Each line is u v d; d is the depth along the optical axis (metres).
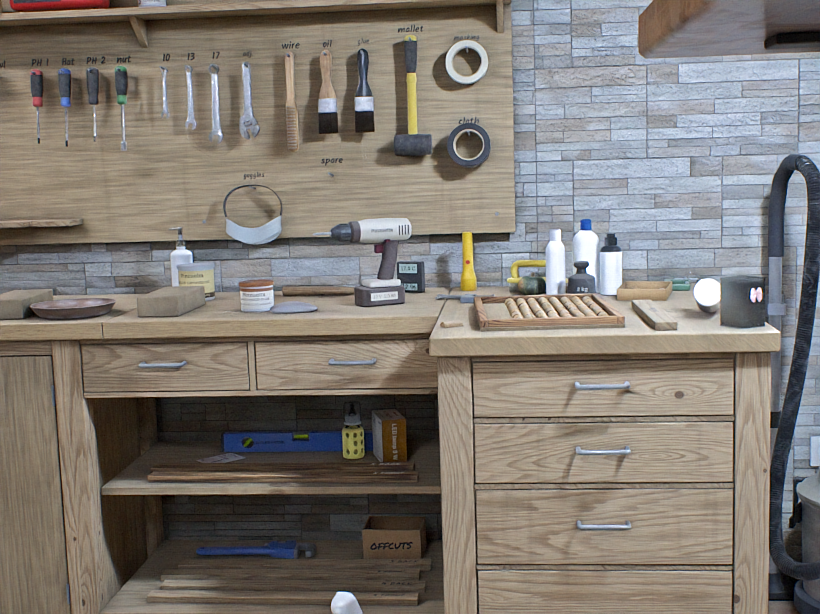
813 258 2.801
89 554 2.810
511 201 3.126
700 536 2.353
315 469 2.928
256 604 2.854
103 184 3.223
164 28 3.148
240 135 3.169
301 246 3.236
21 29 3.184
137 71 3.171
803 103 3.055
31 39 3.186
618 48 3.084
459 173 3.129
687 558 2.361
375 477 2.830
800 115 3.063
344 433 3.052
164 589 2.952
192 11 3.006
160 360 2.729
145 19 3.135
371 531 3.119
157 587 2.990
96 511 2.830
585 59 3.093
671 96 3.088
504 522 2.386
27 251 3.312
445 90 3.102
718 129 3.089
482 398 2.355
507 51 3.073
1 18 3.054
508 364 2.340
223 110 3.164
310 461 3.050
